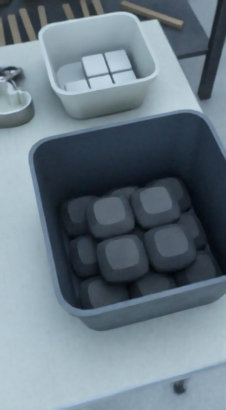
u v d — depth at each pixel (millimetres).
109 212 473
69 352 460
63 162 486
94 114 615
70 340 466
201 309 482
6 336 469
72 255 488
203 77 1411
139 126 472
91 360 455
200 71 1551
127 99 601
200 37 1344
